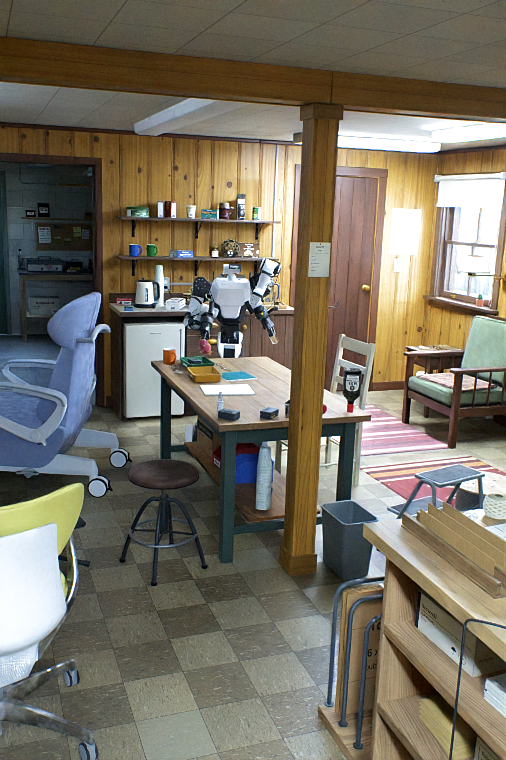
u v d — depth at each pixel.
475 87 3.351
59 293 9.830
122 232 6.243
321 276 3.338
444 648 1.961
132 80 2.857
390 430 6.077
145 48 2.797
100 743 2.470
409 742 1.989
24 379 7.376
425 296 7.251
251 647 3.036
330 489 4.773
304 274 3.329
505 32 2.357
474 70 3.001
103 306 6.313
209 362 4.722
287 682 2.821
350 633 2.458
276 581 3.578
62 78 2.773
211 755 2.434
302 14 2.224
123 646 3.013
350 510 3.815
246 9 2.189
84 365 4.532
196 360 4.716
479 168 6.503
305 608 3.346
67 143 5.940
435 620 1.990
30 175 9.386
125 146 6.094
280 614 3.290
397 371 7.451
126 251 6.287
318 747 2.487
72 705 2.651
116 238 6.236
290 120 4.963
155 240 6.348
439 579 1.767
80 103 4.465
